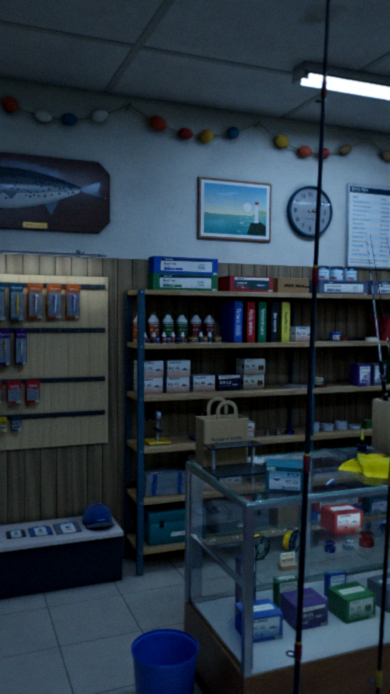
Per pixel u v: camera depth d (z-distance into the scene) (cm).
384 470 243.0
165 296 385.0
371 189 436.4
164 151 379.5
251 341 379.6
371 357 446.4
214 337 377.8
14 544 326.0
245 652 208.7
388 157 434.0
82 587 341.2
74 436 366.3
